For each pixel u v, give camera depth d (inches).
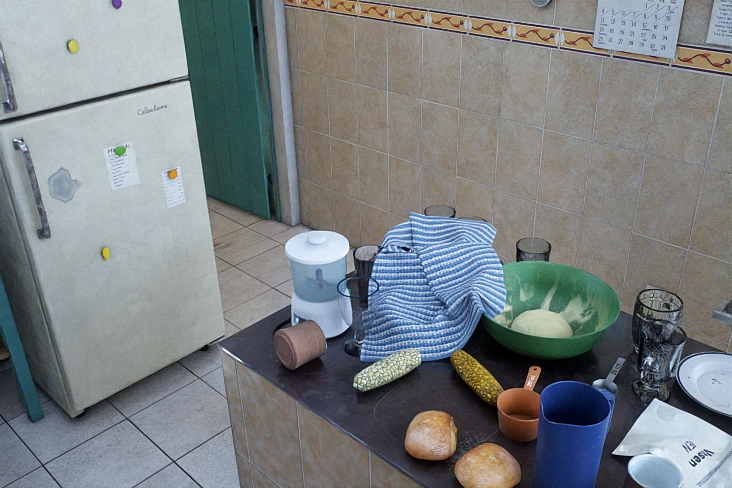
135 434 99.79
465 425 51.27
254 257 144.49
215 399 105.97
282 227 156.24
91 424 101.84
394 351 58.81
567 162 104.28
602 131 98.57
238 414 63.30
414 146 124.93
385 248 63.80
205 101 157.63
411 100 121.58
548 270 63.11
